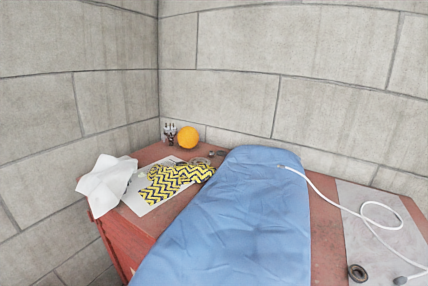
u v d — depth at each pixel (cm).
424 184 37.5
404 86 34.7
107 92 56.1
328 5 38.0
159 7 63.2
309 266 22.2
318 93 47.2
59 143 45.7
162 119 81.8
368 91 40.2
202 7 55.1
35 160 40.3
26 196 39.1
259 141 61.6
